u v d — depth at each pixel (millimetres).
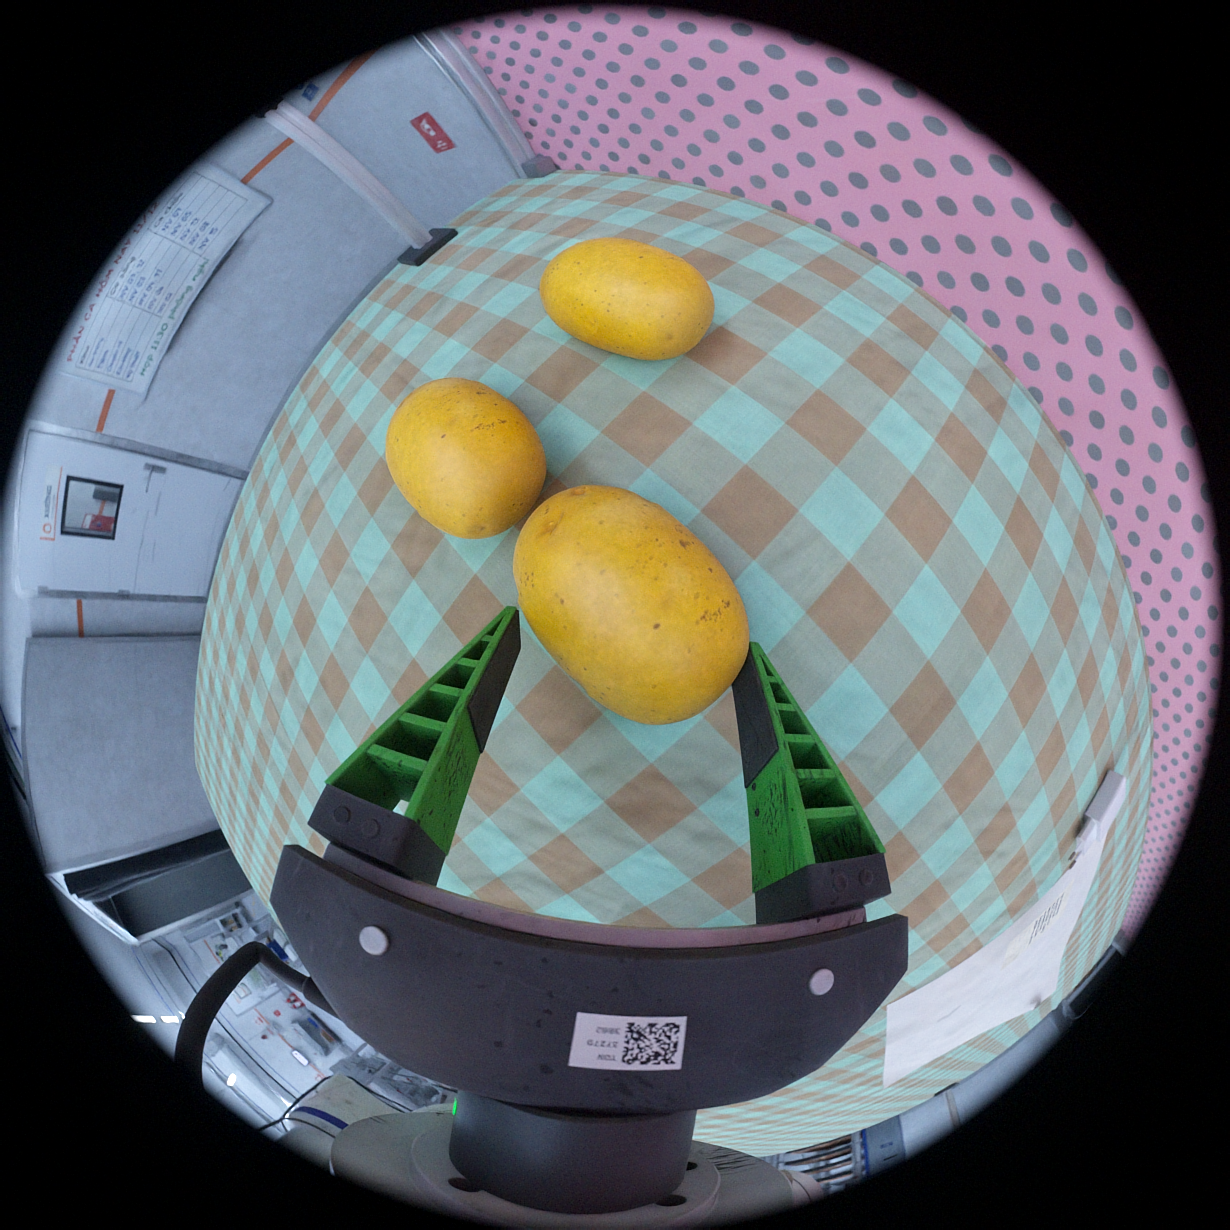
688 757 162
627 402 170
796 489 150
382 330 229
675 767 164
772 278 146
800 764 100
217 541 1415
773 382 151
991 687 119
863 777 140
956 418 121
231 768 317
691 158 121
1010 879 95
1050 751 97
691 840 161
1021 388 96
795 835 72
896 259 108
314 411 250
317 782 238
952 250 61
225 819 364
